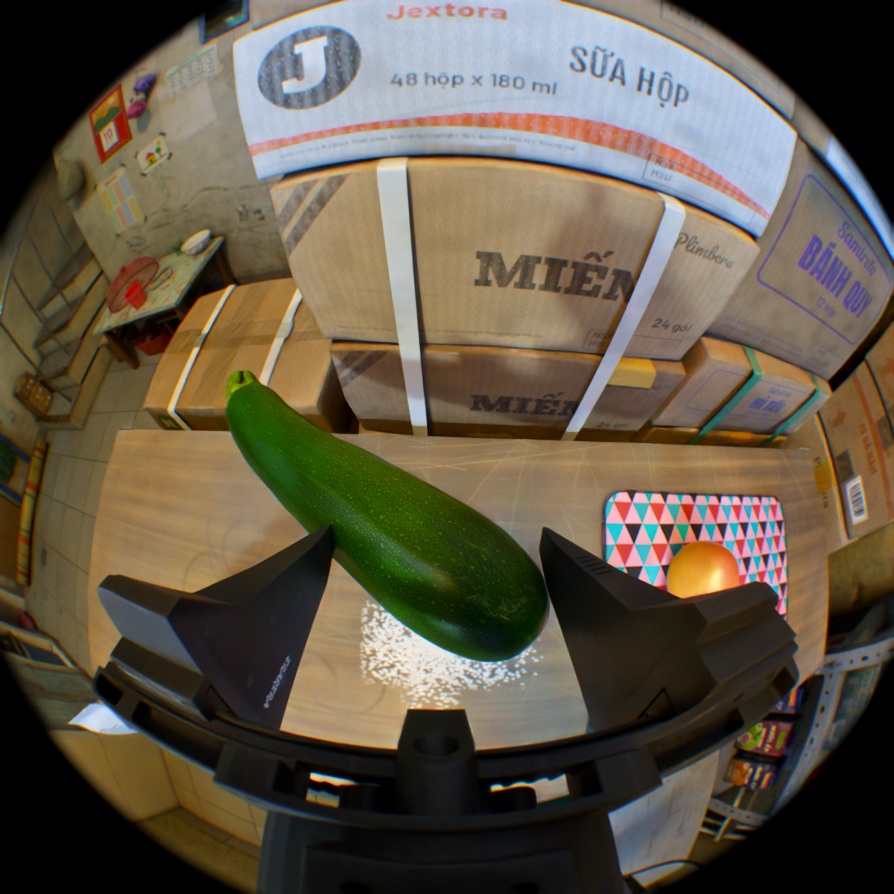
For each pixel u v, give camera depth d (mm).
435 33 67
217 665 51
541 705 226
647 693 53
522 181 143
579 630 88
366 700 229
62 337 1048
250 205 1138
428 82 96
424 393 325
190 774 567
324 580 109
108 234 949
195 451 325
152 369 1410
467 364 283
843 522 265
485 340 264
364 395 333
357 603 266
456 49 76
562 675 237
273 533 290
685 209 137
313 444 139
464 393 321
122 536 275
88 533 997
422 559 105
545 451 325
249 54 56
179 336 438
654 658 55
